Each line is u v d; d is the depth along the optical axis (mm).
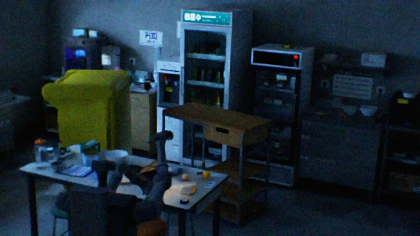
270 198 5625
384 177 5856
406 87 5651
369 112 5618
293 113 5566
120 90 5131
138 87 6673
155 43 6836
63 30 7425
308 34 5961
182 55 5909
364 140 5406
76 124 4964
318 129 5587
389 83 5715
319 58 5974
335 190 5898
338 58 5871
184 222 3698
